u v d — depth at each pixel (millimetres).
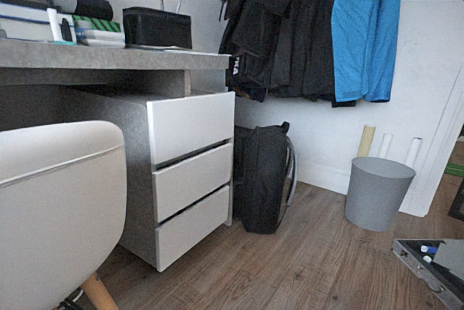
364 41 1231
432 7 1218
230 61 1515
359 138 1520
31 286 319
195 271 998
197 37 1587
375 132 1468
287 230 1265
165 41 930
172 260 932
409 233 1310
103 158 372
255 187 1123
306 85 1320
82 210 352
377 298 942
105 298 493
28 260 304
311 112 1629
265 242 1174
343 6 1205
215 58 849
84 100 862
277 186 1115
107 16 870
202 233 1052
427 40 1254
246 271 1012
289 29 1255
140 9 853
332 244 1192
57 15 622
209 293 912
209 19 1634
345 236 1252
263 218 1175
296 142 1738
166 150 770
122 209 464
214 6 1643
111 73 867
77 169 330
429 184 1390
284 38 1272
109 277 957
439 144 1321
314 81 1306
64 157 310
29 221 292
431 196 1412
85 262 387
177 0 1407
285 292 935
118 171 421
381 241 1237
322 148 1653
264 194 1129
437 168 1356
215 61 853
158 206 803
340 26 1217
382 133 1451
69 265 360
